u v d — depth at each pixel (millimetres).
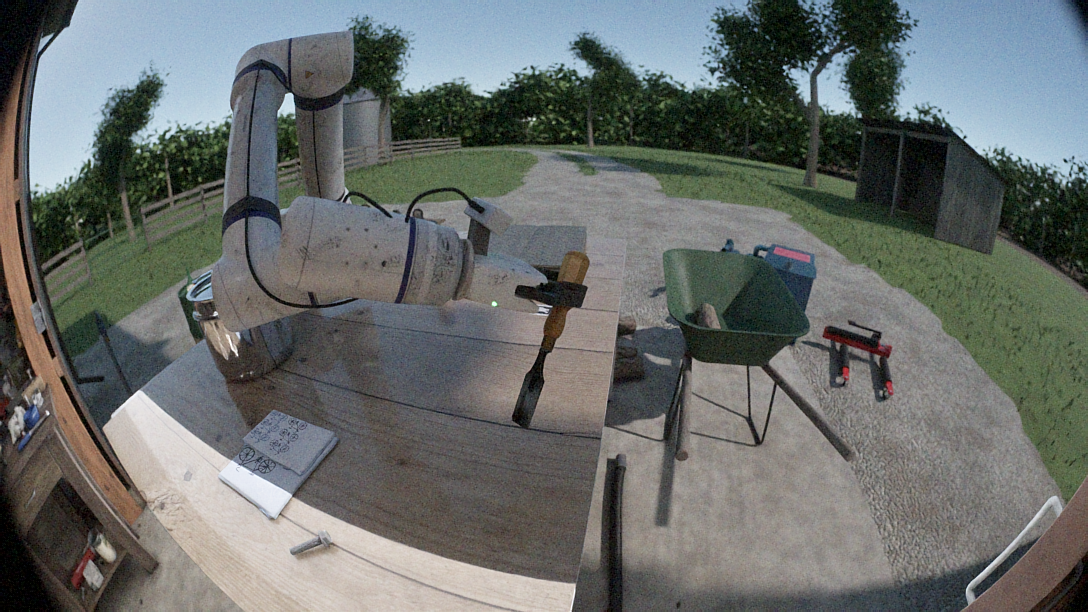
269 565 308
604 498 1384
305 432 531
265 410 584
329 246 311
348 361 761
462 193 393
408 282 365
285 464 461
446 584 349
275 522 373
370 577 339
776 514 1214
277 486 421
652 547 1162
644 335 2542
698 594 962
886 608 663
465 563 379
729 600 918
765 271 1909
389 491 468
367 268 337
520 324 927
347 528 398
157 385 571
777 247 2700
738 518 1232
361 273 336
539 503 471
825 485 1291
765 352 1434
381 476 492
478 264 409
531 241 1340
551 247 1273
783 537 1108
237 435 507
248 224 371
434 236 381
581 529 432
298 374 702
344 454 521
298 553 335
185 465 402
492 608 326
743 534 1160
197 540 288
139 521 718
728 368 2167
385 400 653
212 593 656
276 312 385
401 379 715
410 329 898
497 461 539
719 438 1651
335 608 286
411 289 373
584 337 872
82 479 350
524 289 438
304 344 815
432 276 379
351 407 626
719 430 1700
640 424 1773
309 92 619
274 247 381
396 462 521
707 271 2029
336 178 890
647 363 2244
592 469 527
